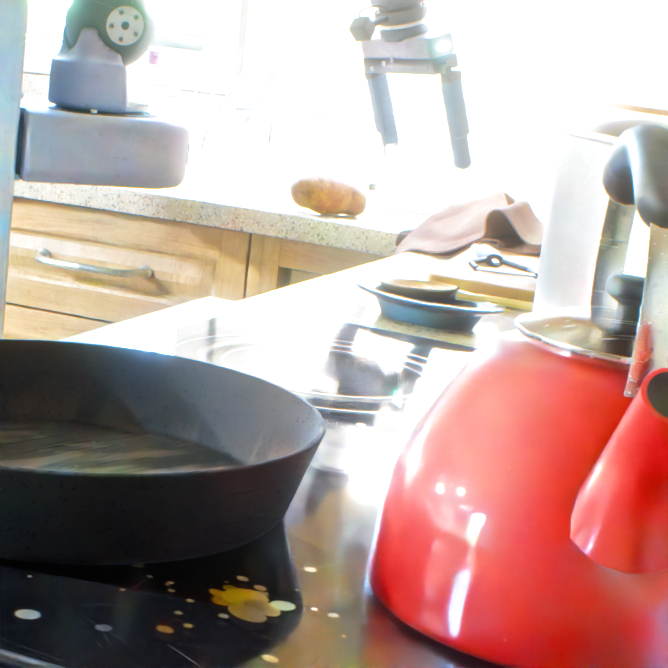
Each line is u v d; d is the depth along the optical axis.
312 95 2.611
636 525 0.617
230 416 0.898
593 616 0.641
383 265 1.695
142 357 0.926
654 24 2.344
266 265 2.076
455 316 1.375
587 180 0.948
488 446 0.664
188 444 0.909
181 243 2.116
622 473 0.608
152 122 1.788
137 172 1.796
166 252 2.132
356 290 1.525
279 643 0.665
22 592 0.689
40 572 0.714
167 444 0.905
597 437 0.643
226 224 2.056
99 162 1.780
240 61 2.656
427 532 0.678
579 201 0.958
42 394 0.927
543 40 2.424
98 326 2.205
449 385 0.712
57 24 2.903
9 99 1.736
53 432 0.905
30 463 0.845
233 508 0.736
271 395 0.878
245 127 2.420
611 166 0.701
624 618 0.640
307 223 2.010
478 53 2.474
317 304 1.431
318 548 0.783
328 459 0.929
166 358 0.922
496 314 1.489
